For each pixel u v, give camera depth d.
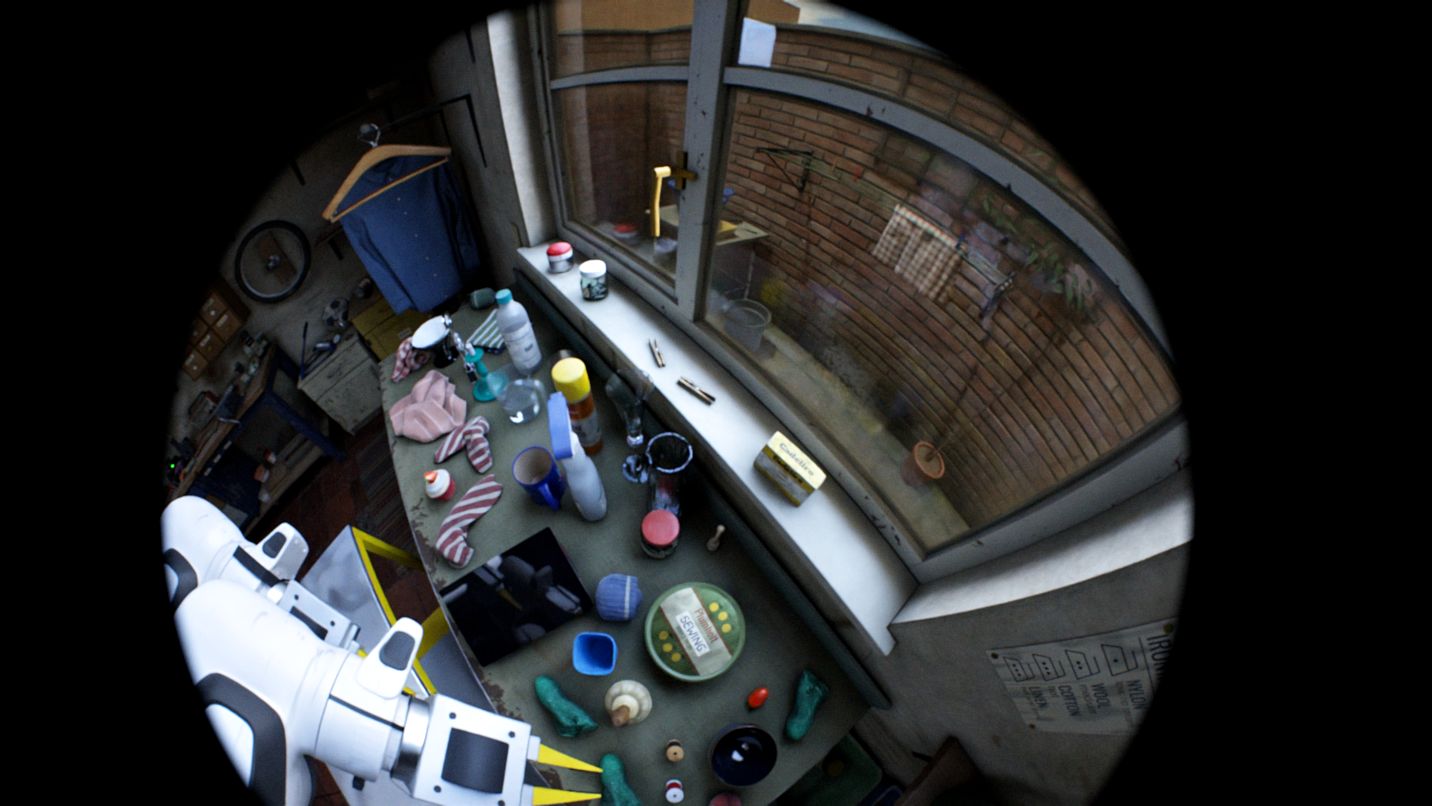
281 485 1.335
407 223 0.803
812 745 0.505
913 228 0.875
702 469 0.666
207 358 0.587
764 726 0.522
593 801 0.450
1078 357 0.690
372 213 0.650
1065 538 0.189
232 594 0.088
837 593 0.428
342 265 1.108
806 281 1.769
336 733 0.106
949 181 0.731
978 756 0.313
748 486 0.483
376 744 0.122
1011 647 0.219
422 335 0.747
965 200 0.729
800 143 1.102
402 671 0.169
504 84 0.313
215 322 0.535
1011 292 0.831
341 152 0.583
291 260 0.806
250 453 1.251
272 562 0.176
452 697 0.960
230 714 0.050
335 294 1.201
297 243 0.769
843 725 0.520
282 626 0.112
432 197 0.776
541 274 0.692
